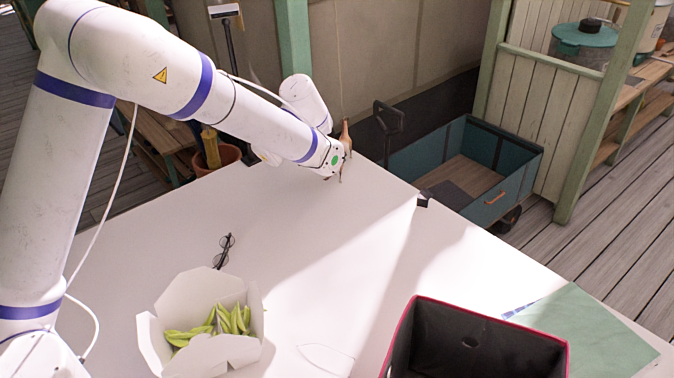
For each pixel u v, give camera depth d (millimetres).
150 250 1339
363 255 1294
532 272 1224
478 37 2748
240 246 1339
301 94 1209
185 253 1325
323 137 1138
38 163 747
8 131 3497
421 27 2373
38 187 756
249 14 2233
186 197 1529
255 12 2175
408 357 954
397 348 819
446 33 2525
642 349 1029
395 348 794
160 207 1493
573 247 2343
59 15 718
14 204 758
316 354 1055
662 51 2764
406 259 1277
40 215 769
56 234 799
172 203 1507
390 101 2490
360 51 2158
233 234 1381
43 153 745
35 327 820
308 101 1232
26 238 771
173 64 695
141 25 659
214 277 1062
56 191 771
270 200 1502
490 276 1218
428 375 986
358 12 2037
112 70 648
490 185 2400
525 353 814
